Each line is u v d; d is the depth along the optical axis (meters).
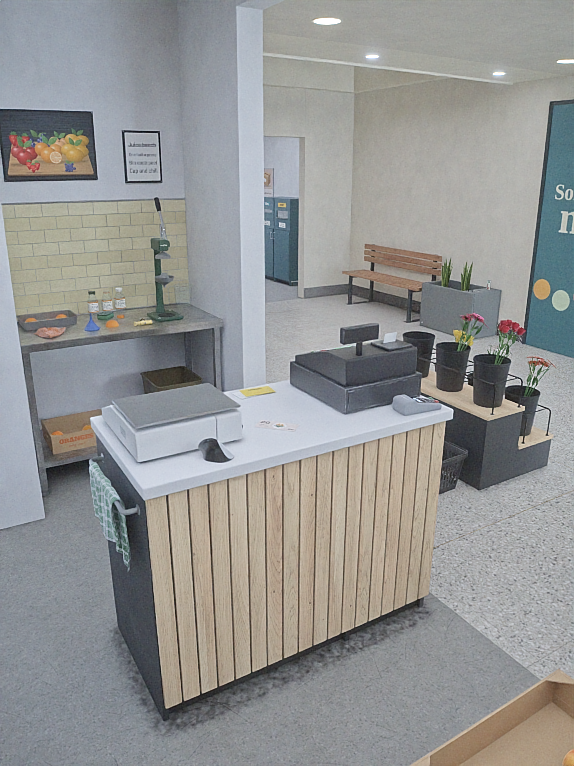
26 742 1.938
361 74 7.998
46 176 3.487
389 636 2.421
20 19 3.207
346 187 8.731
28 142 3.388
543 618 2.511
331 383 2.239
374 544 2.270
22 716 2.035
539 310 6.342
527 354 6.206
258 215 3.387
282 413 2.216
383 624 2.487
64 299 3.745
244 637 2.065
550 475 3.718
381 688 2.170
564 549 2.979
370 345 2.340
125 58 3.535
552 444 4.145
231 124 3.246
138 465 1.819
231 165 3.322
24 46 3.254
